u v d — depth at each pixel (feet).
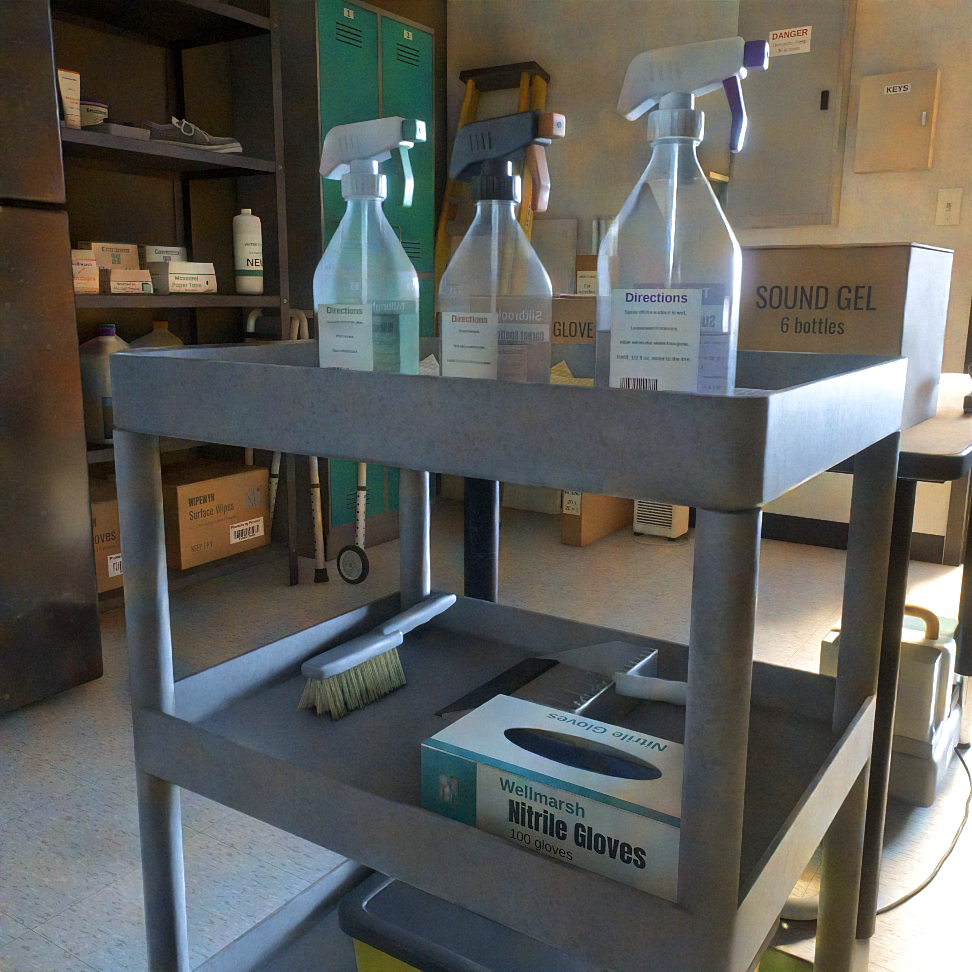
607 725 2.826
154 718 3.007
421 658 3.895
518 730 2.977
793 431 2.015
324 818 2.647
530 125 2.267
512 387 2.088
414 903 3.209
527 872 2.283
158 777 3.055
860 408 2.512
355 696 3.526
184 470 9.593
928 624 5.956
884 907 4.807
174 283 8.559
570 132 12.661
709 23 11.461
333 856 5.215
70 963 4.393
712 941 2.050
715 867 2.015
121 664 7.847
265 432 2.531
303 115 9.962
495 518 4.511
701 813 2.002
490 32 13.072
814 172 10.757
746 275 3.810
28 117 6.281
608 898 2.166
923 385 3.920
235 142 8.928
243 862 5.157
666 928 2.095
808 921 4.718
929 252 3.705
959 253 10.406
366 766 3.010
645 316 2.157
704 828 2.006
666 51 2.107
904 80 10.243
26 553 6.612
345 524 10.941
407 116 11.025
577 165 12.681
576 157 12.671
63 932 4.601
